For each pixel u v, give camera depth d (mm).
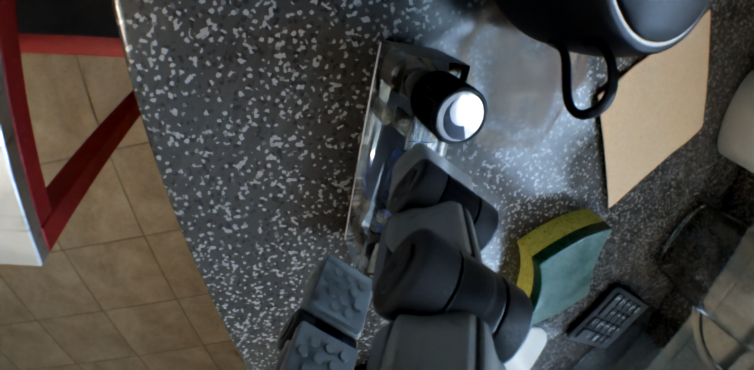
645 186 277
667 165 275
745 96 254
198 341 1419
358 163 164
